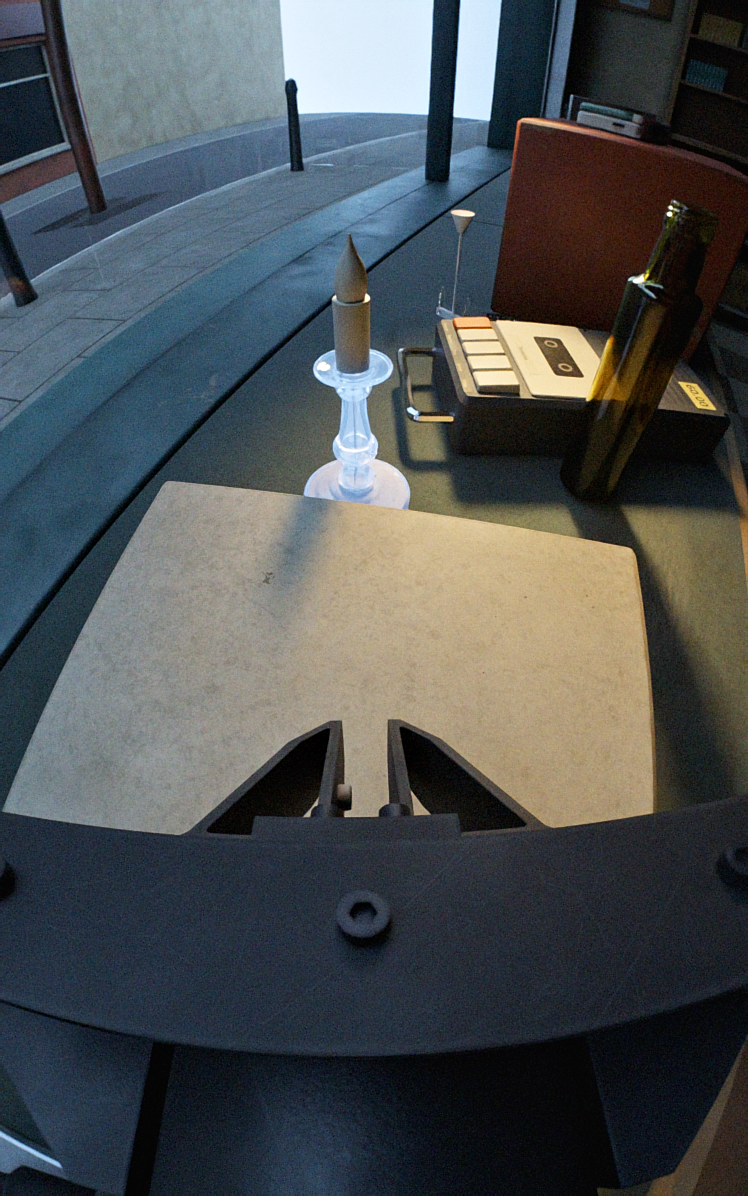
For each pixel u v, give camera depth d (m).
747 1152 0.349
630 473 0.381
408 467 0.379
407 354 0.428
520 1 1.052
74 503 0.366
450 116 0.900
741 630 0.294
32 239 2.977
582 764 0.155
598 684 0.172
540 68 1.277
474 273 0.625
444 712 0.167
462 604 0.192
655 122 0.359
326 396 0.436
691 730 0.257
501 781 0.153
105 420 0.429
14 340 1.747
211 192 3.205
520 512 0.353
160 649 0.181
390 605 0.192
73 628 0.300
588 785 0.151
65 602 0.311
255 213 2.638
